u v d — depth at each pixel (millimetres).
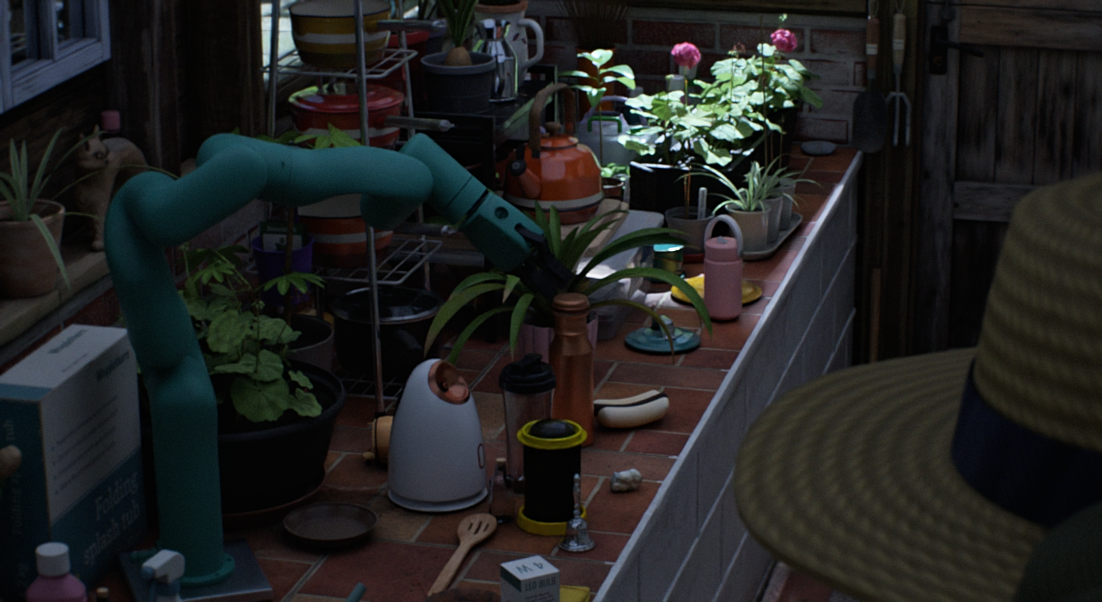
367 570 3717
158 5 4209
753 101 5379
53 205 3870
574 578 3687
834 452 938
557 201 4743
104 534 3680
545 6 6235
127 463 3747
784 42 5648
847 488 905
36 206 3885
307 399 3858
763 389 4974
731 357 4636
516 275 3722
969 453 895
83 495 3599
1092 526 589
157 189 3411
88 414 3598
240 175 3422
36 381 3514
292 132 4099
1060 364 848
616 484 3998
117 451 3708
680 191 5338
